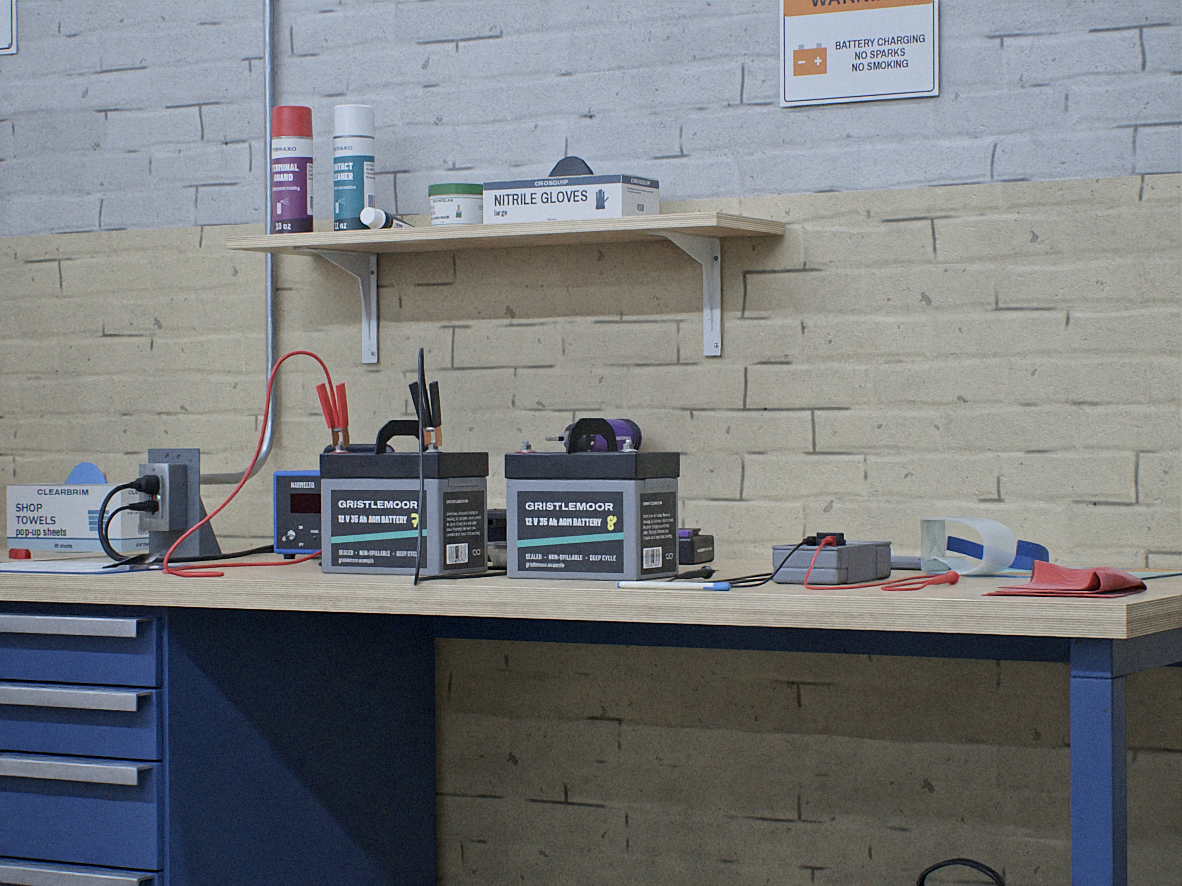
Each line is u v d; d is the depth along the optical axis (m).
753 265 4.019
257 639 3.863
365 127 4.224
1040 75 3.793
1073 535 3.775
